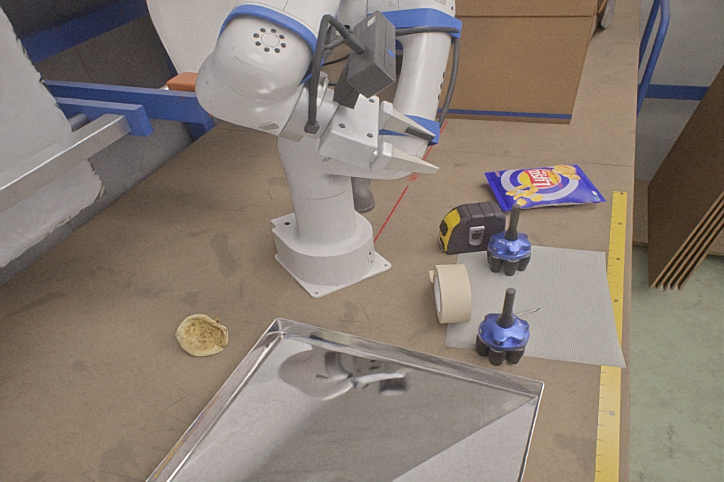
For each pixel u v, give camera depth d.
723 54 1.986
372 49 0.464
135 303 0.813
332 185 0.706
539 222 0.908
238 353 0.721
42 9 0.912
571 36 1.051
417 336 0.724
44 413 0.667
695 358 1.689
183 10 0.720
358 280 0.815
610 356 0.679
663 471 1.416
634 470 1.422
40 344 0.759
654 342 1.747
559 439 0.596
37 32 0.851
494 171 0.991
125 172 1.152
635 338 1.764
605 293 0.766
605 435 0.596
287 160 0.682
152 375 0.702
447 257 0.851
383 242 0.892
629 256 0.826
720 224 1.597
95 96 0.711
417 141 0.635
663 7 1.595
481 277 0.808
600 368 0.666
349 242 0.781
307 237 0.775
